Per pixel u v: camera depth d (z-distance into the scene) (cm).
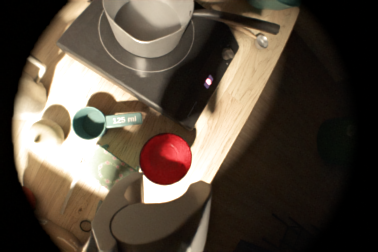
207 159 40.3
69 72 31.9
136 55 30.2
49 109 30.8
